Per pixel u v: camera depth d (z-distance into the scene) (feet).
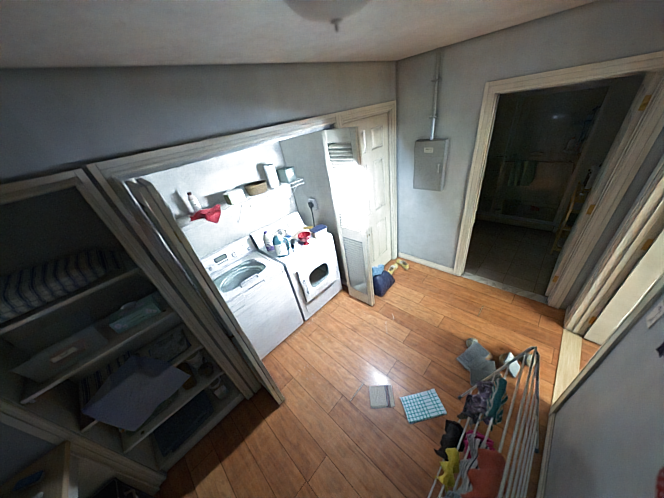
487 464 2.913
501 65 5.865
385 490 4.824
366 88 6.801
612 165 5.707
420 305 8.826
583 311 6.566
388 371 6.897
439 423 5.638
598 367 4.087
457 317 8.114
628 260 5.415
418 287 9.652
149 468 5.221
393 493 4.770
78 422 4.219
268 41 3.309
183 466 5.720
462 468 3.337
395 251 11.371
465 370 6.580
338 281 9.804
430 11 3.320
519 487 3.372
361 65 6.408
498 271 9.711
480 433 5.292
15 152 2.800
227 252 7.756
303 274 7.940
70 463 3.834
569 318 6.927
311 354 7.783
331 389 6.716
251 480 5.293
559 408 5.096
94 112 3.160
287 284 7.679
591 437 3.471
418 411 5.889
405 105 7.910
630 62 4.592
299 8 1.792
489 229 12.511
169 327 5.879
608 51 4.728
